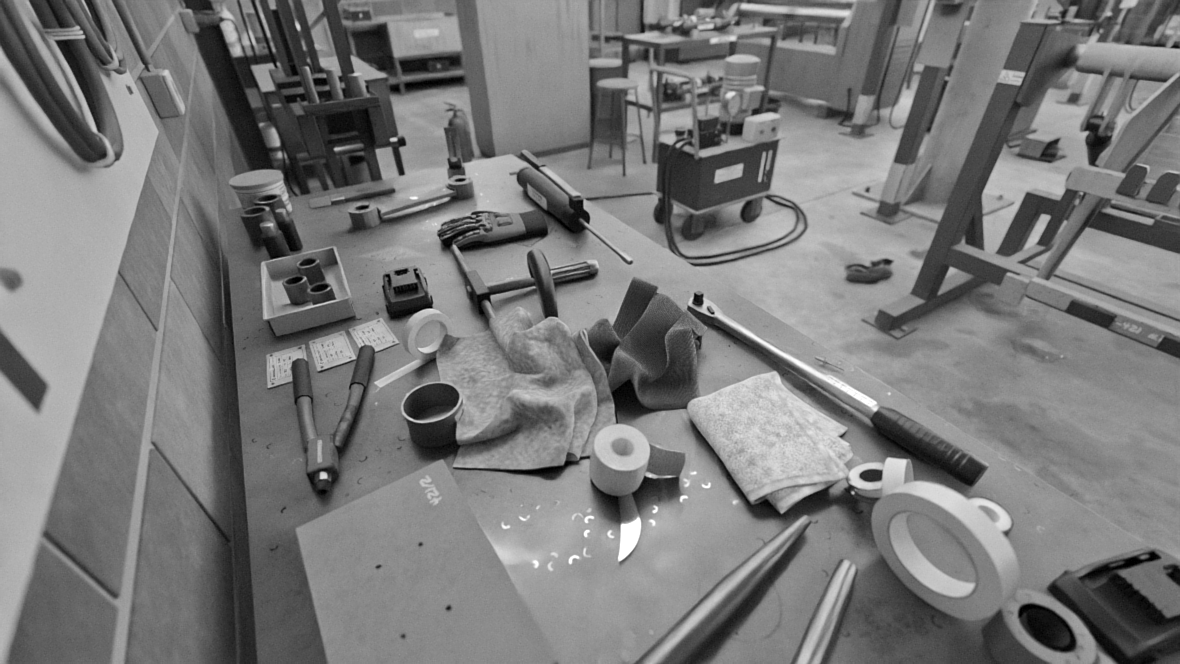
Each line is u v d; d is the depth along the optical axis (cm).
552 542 54.8
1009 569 41.7
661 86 387.5
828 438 62.2
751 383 68.2
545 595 50.2
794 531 52.7
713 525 55.9
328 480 61.5
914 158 304.9
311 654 46.5
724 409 64.5
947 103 310.4
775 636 46.7
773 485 56.6
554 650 46.2
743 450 60.2
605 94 447.6
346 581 48.8
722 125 299.5
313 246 113.6
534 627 45.0
